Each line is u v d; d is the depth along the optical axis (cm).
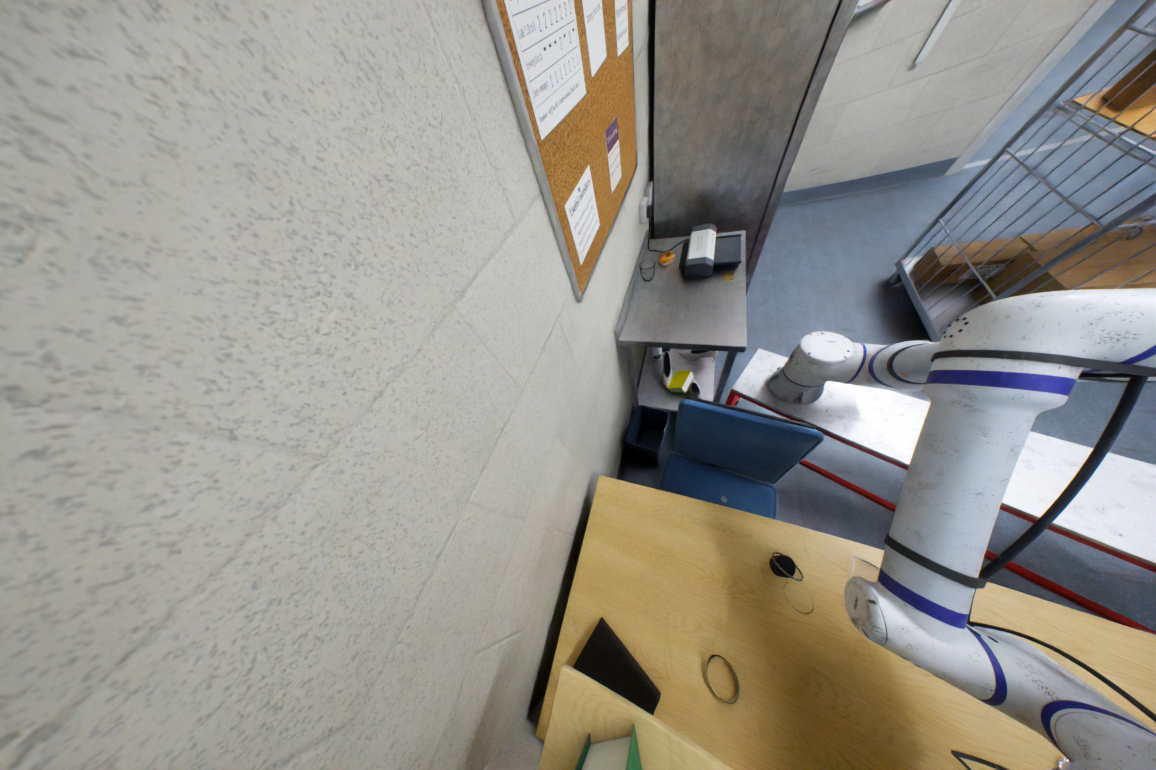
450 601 43.8
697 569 81.6
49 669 18.4
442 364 36.6
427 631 40.5
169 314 19.0
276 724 27.2
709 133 129.9
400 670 37.5
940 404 52.5
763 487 113.4
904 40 219.0
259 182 21.6
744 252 136.9
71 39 17.1
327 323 25.2
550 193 54.9
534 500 65.9
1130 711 62.1
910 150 256.2
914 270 194.0
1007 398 47.0
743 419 87.9
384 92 28.4
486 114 40.0
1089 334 44.5
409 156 30.6
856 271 226.1
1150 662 64.5
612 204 93.3
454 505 41.7
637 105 112.6
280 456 23.7
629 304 134.9
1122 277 139.5
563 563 90.7
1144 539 84.8
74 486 17.6
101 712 20.0
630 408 181.6
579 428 90.4
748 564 79.9
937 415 52.5
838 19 103.6
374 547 31.6
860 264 229.3
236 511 22.2
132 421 18.5
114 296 17.7
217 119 20.2
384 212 28.6
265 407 22.6
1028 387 46.2
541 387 62.7
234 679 24.2
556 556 84.0
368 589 31.8
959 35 215.8
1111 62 290.0
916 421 107.4
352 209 26.3
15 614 17.4
